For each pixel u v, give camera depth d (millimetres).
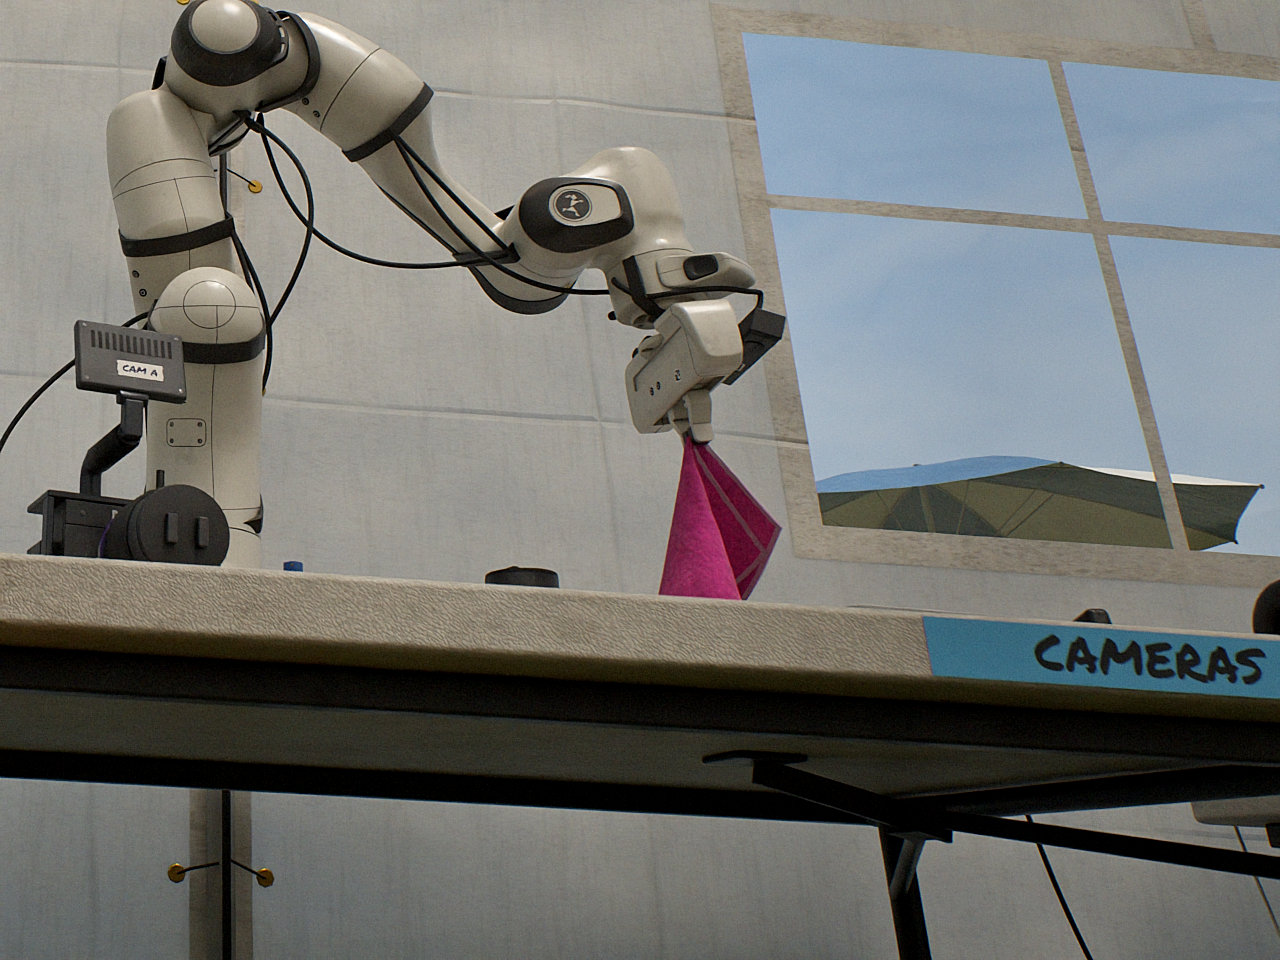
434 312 1865
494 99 2004
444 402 1820
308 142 1944
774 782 1204
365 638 837
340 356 1832
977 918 1639
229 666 883
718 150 1998
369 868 1604
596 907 1609
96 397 1787
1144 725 918
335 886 1594
